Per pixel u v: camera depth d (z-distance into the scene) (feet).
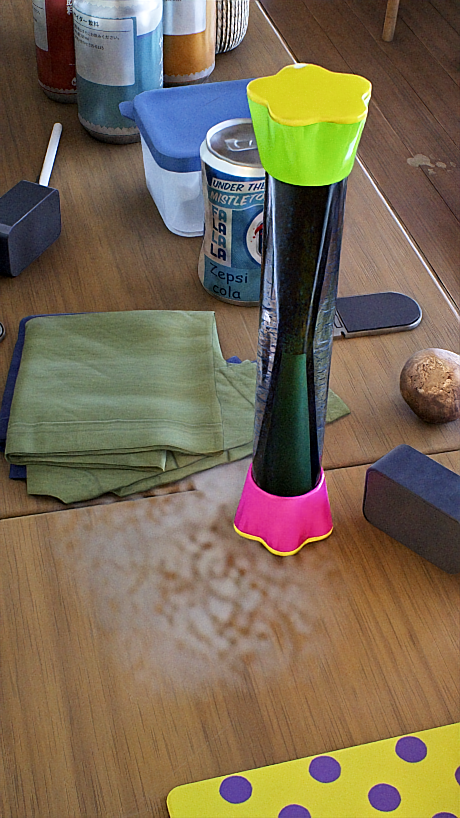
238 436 2.586
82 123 3.543
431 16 11.618
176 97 3.241
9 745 2.048
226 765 2.028
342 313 2.937
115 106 3.446
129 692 2.133
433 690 2.149
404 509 2.353
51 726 2.078
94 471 2.502
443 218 8.965
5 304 2.963
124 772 2.014
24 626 2.236
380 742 2.061
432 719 2.103
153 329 2.777
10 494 2.486
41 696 2.123
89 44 3.355
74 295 2.996
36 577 2.324
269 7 11.688
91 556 2.366
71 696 2.124
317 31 11.308
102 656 2.190
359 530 2.432
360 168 3.475
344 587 2.321
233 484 2.534
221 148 2.807
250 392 2.692
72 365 2.705
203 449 2.536
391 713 2.111
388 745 2.057
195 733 2.074
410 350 2.862
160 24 3.389
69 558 2.361
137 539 2.402
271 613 2.271
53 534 2.407
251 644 2.216
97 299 2.985
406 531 2.378
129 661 2.183
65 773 2.011
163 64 3.722
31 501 2.473
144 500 2.481
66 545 2.386
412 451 2.398
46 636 2.220
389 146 9.737
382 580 2.336
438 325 2.935
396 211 9.023
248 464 2.566
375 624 2.256
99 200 3.321
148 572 2.339
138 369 2.699
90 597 2.290
